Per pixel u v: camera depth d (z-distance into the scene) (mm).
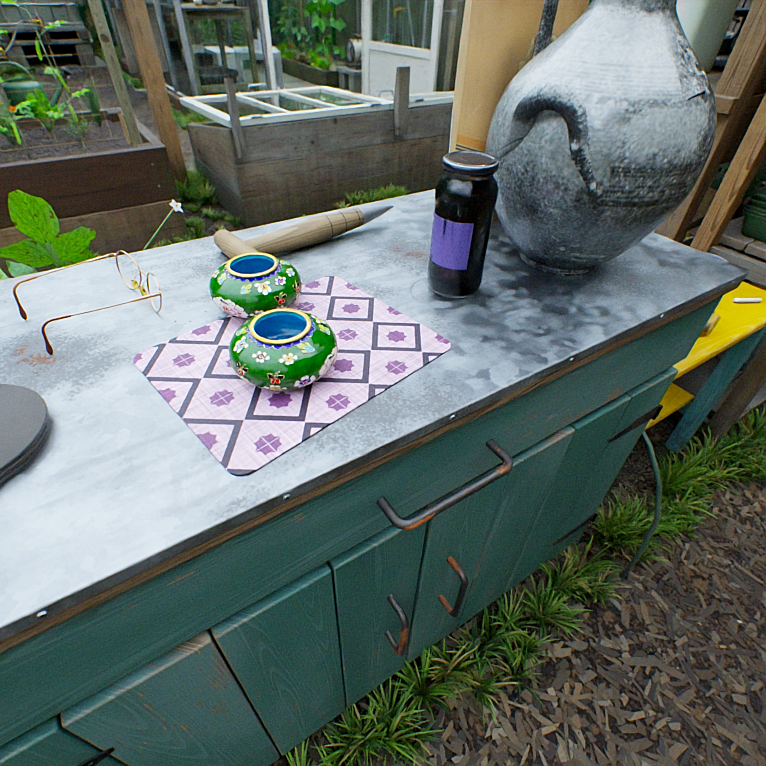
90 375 433
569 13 569
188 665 422
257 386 408
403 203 780
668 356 663
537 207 505
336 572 479
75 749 399
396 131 2556
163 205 2139
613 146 440
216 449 367
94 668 348
